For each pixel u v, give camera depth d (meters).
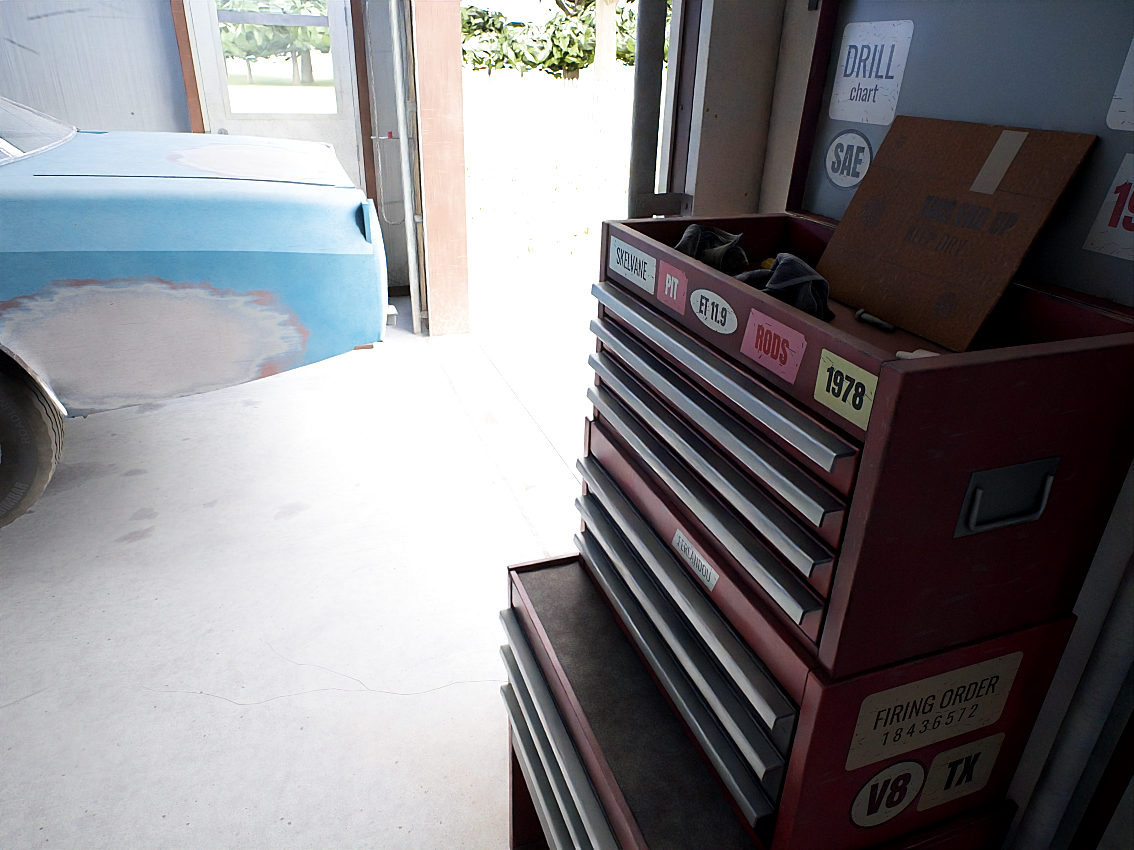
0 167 2.202
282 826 1.723
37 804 1.756
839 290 0.952
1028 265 0.803
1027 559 0.705
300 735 1.954
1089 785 0.781
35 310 2.022
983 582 0.696
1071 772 0.745
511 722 1.277
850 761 0.736
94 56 4.369
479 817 1.757
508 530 2.830
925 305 0.835
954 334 0.795
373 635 2.298
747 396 0.711
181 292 2.134
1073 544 0.721
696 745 0.941
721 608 0.836
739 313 0.749
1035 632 0.755
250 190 2.187
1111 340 0.629
